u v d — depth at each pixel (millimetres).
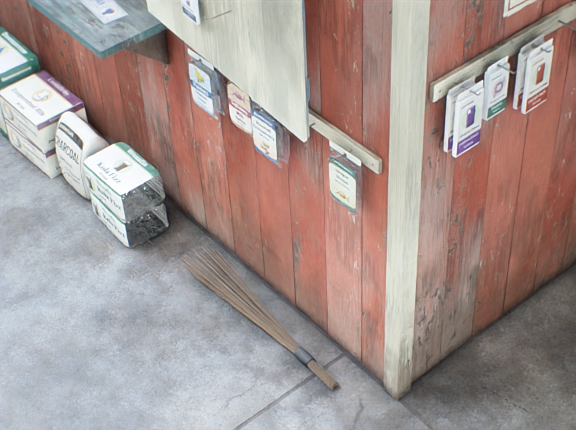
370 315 3350
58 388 3538
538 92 2916
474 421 3397
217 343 3646
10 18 4510
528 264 3600
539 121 3161
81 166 4003
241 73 2956
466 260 3307
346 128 2955
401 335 3254
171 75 3618
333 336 3612
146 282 3849
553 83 3101
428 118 2782
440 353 3517
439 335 3443
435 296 3294
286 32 2659
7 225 4072
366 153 2909
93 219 4079
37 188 4209
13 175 4266
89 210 4114
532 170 3285
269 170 3407
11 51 4305
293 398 3481
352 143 2939
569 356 3561
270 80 2837
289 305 3755
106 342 3665
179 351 3628
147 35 3268
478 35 2739
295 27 2614
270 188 3459
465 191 3093
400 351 3302
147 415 3453
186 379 3546
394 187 2888
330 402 3465
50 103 4150
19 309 3781
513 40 2820
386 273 3132
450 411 3426
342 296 3431
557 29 2966
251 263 3837
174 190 4054
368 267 3220
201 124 3617
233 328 3689
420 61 2613
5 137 4428
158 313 3747
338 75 2864
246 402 3475
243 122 3276
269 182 3445
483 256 3367
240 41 2878
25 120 4125
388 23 2598
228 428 3408
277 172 3373
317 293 3556
